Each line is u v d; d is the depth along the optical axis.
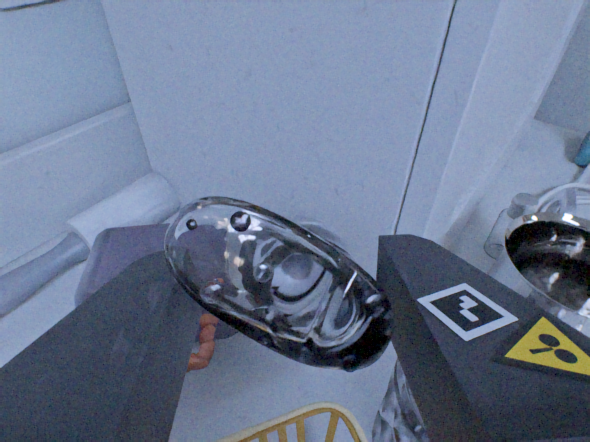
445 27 0.160
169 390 0.089
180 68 0.286
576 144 0.554
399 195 0.221
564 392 0.064
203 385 0.290
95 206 0.367
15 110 0.342
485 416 0.061
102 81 0.393
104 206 0.366
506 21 0.161
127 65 0.331
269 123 0.258
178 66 0.287
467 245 0.402
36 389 0.070
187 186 0.385
